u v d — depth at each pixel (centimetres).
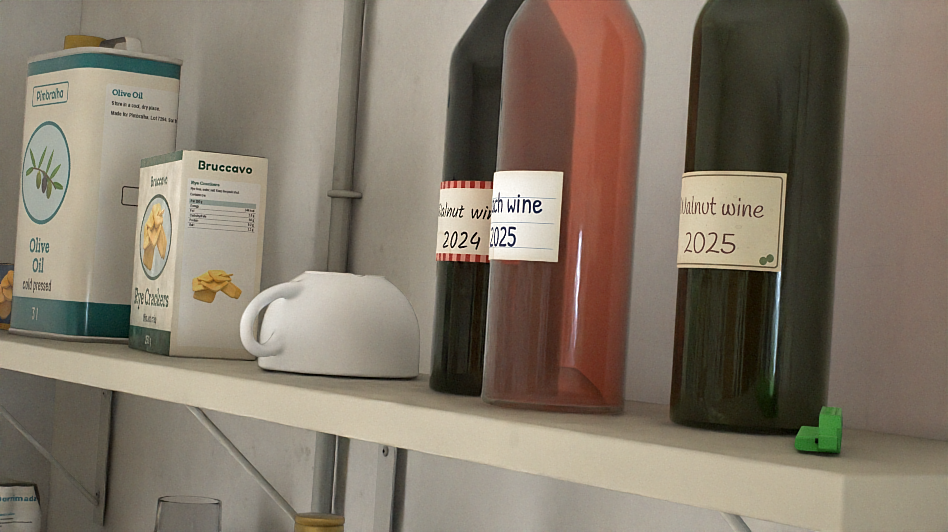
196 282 128.0
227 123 158.5
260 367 114.6
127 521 171.7
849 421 92.5
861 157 92.9
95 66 145.7
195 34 165.6
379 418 89.6
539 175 88.5
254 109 154.1
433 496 125.8
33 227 151.8
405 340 113.2
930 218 88.7
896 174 90.8
